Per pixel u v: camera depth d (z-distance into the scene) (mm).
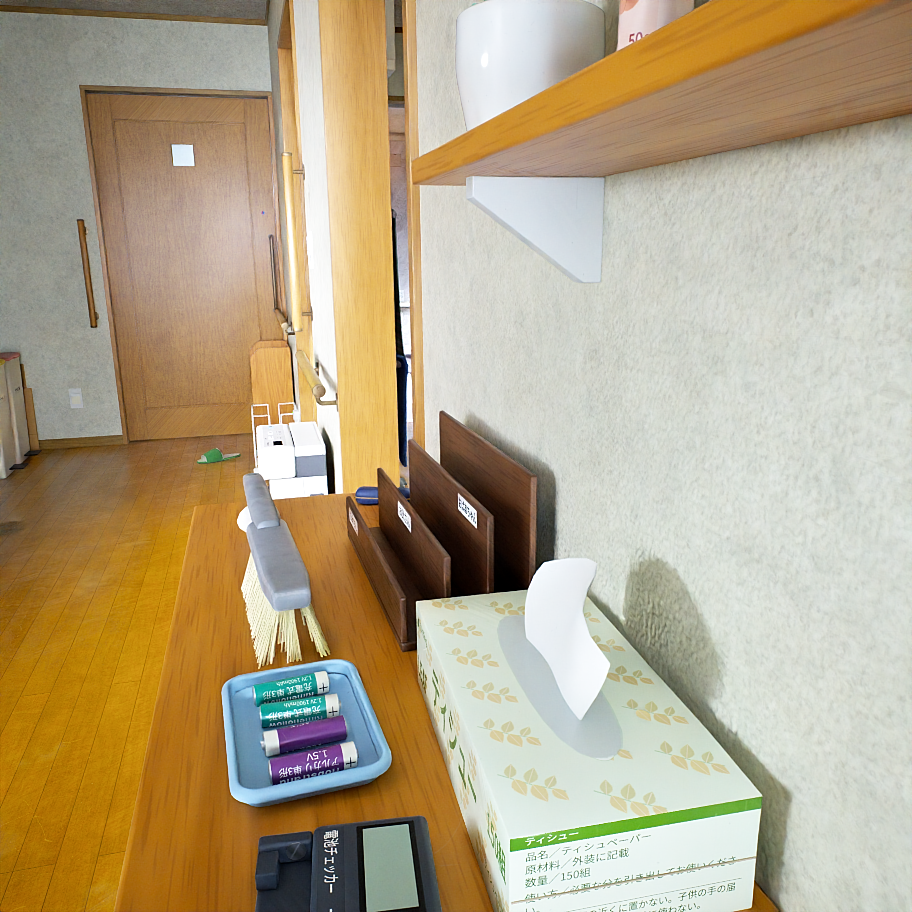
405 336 6924
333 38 1821
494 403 740
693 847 344
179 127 4531
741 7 175
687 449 412
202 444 4807
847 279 293
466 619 507
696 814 339
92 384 4711
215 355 4894
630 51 225
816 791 332
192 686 549
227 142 4612
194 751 478
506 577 658
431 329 976
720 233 369
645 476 459
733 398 368
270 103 4558
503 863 334
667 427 430
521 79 408
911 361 267
